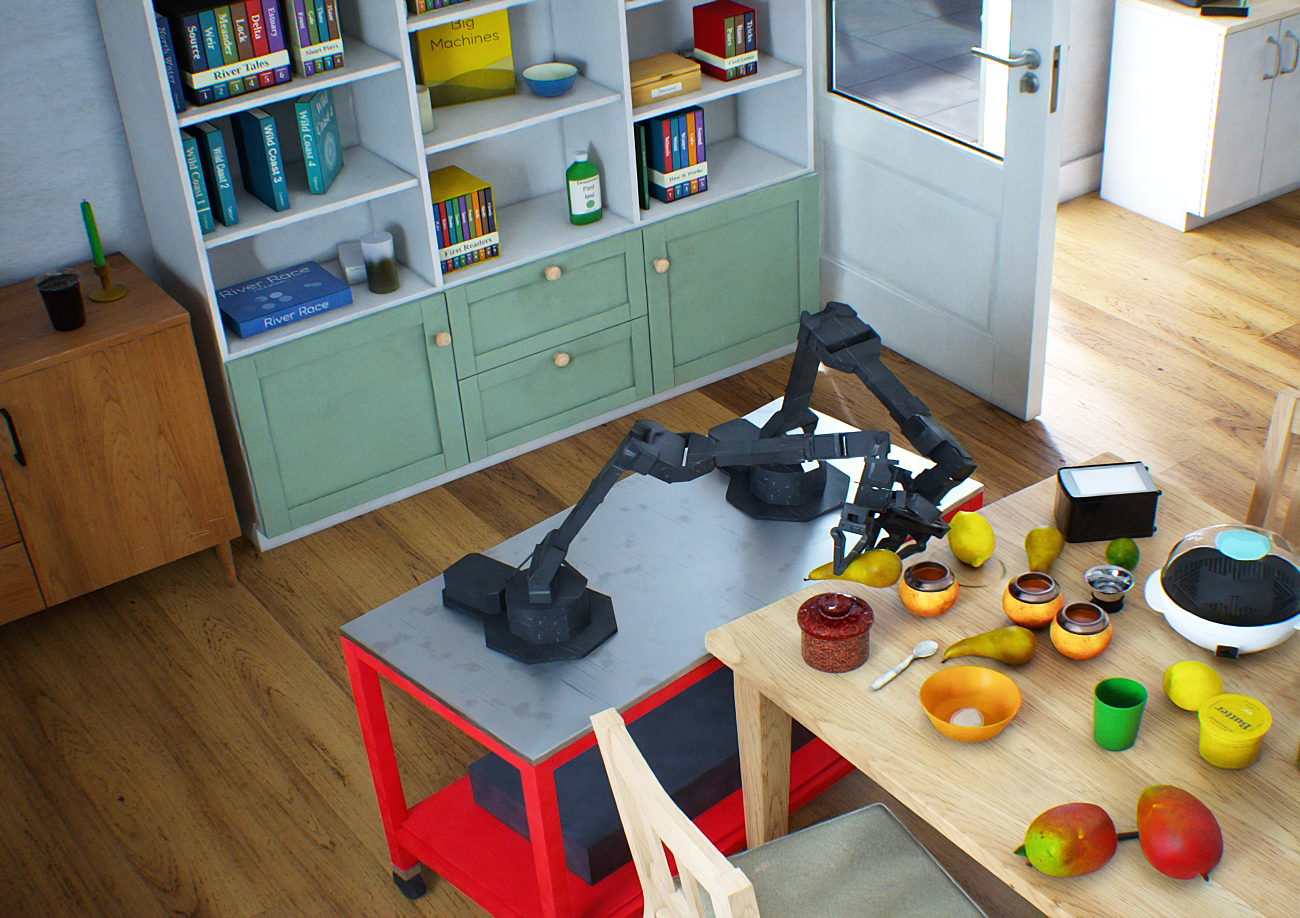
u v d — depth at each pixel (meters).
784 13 4.419
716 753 3.150
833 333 2.849
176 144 3.601
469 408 4.339
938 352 4.767
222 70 3.637
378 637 2.890
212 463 3.919
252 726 3.741
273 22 3.653
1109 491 2.887
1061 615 2.648
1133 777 2.452
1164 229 5.518
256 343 3.952
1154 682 2.620
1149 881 2.285
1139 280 5.236
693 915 2.494
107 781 3.613
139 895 3.334
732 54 4.360
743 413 4.710
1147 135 5.452
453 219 4.130
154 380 3.737
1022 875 2.309
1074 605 2.668
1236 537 2.623
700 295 4.592
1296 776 2.431
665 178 4.416
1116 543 2.805
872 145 4.643
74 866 3.407
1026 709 2.587
